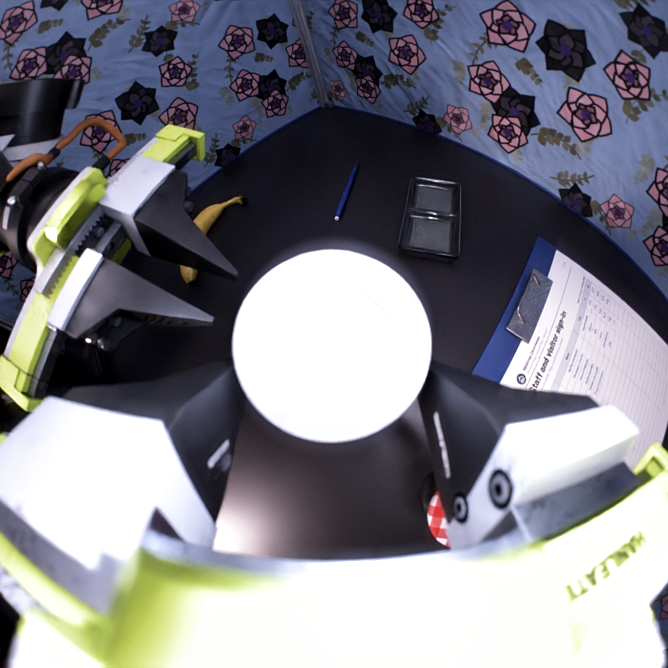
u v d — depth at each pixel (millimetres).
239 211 412
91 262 83
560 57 122
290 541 227
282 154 455
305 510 238
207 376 67
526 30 121
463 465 54
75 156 243
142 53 193
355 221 350
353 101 458
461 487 53
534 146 268
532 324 247
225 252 381
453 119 341
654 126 84
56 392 1527
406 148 395
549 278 261
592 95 131
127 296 92
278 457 263
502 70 201
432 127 389
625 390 192
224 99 369
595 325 228
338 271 69
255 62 339
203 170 460
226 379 71
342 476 244
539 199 309
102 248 98
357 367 78
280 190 409
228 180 461
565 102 171
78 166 259
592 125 164
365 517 225
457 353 264
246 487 257
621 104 105
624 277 238
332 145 434
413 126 418
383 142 412
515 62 176
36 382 72
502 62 189
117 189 93
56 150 74
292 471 255
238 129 442
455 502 53
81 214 80
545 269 268
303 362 78
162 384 57
